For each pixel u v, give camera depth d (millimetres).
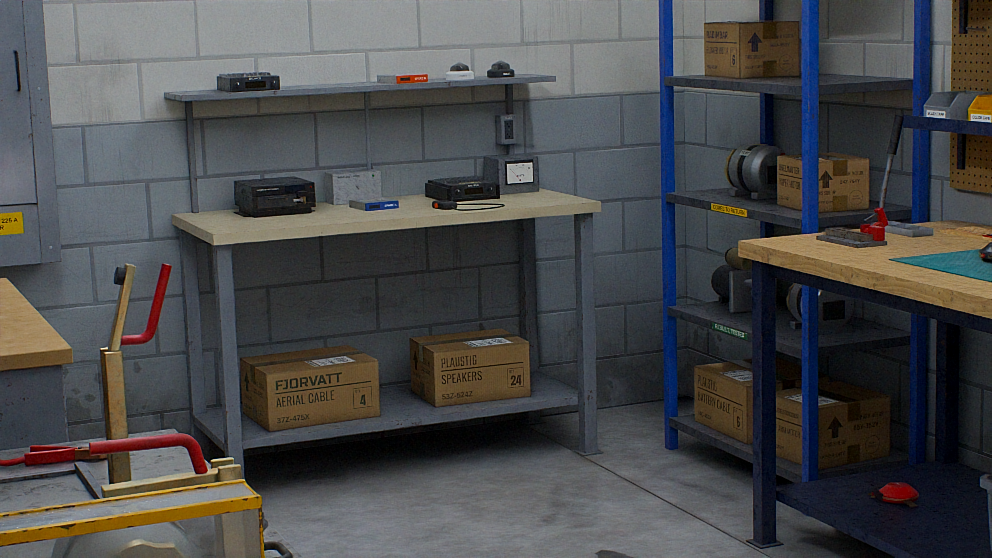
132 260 5844
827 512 4746
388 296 6234
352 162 6106
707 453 5972
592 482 5664
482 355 5952
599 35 6420
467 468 5877
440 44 6174
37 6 5449
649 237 6628
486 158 6209
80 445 2977
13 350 3117
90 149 5736
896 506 4781
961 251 4518
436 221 5618
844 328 5399
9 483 2753
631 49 6482
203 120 5874
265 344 6076
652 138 6571
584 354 5945
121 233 5816
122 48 5729
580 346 5957
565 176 6447
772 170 5597
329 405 5733
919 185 5216
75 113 5699
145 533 1946
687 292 6724
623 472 5770
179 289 5924
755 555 4890
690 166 6609
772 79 5432
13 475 2800
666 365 5990
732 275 5754
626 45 6471
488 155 6312
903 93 5323
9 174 5476
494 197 6015
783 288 6073
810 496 4899
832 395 5425
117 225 5807
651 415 6527
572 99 6414
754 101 6133
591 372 5966
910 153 5320
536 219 6425
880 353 5567
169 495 1903
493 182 6009
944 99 4970
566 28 6362
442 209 5752
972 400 5153
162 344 5926
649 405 6685
